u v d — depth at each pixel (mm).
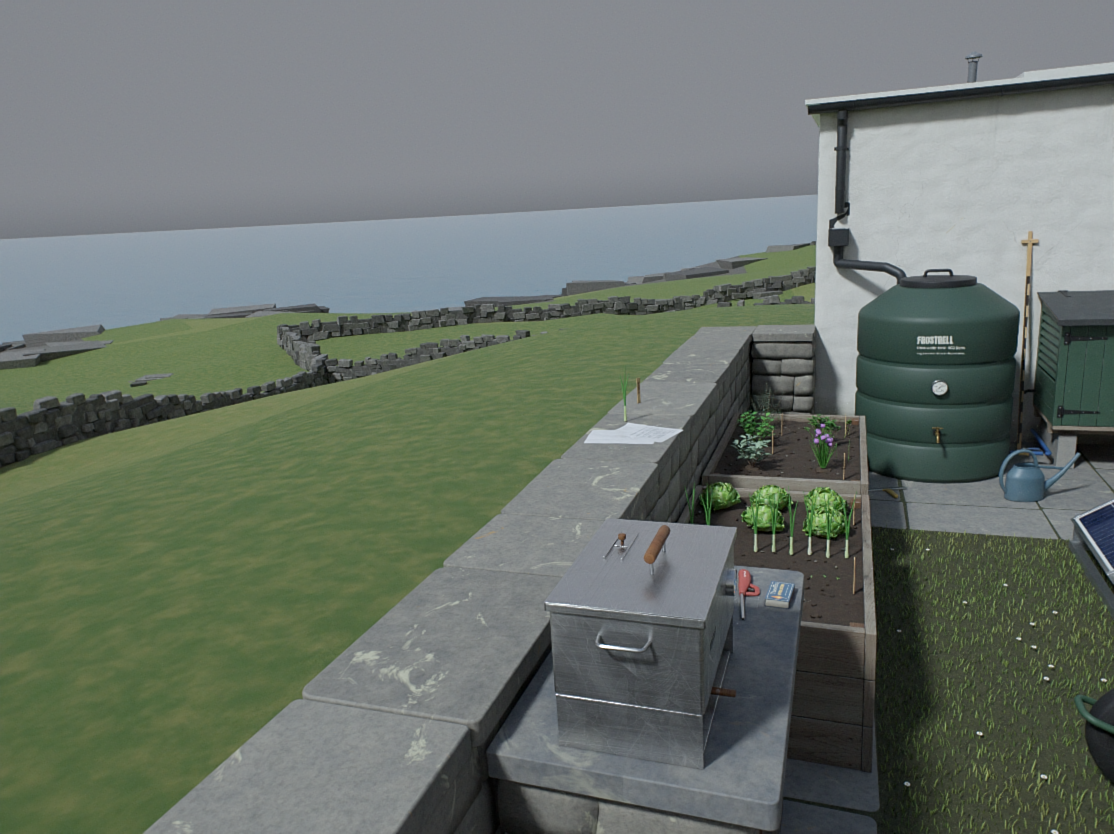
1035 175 5622
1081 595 3801
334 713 1711
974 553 4283
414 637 1997
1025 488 4896
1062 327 5207
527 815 1724
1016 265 5787
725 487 3788
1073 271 5689
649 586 1655
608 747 1658
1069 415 5317
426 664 1874
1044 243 5702
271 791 1491
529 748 1691
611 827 1667
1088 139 5482
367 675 1844
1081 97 5439
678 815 1610
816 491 3668
